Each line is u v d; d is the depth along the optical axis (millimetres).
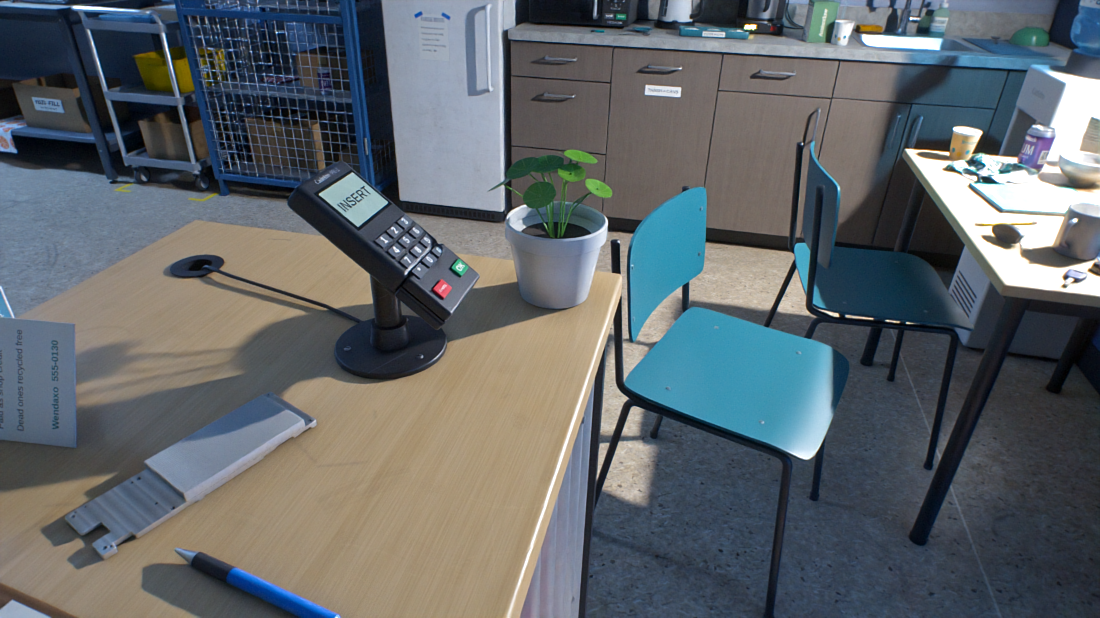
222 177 3559
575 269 717
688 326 1672
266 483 511
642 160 3045
